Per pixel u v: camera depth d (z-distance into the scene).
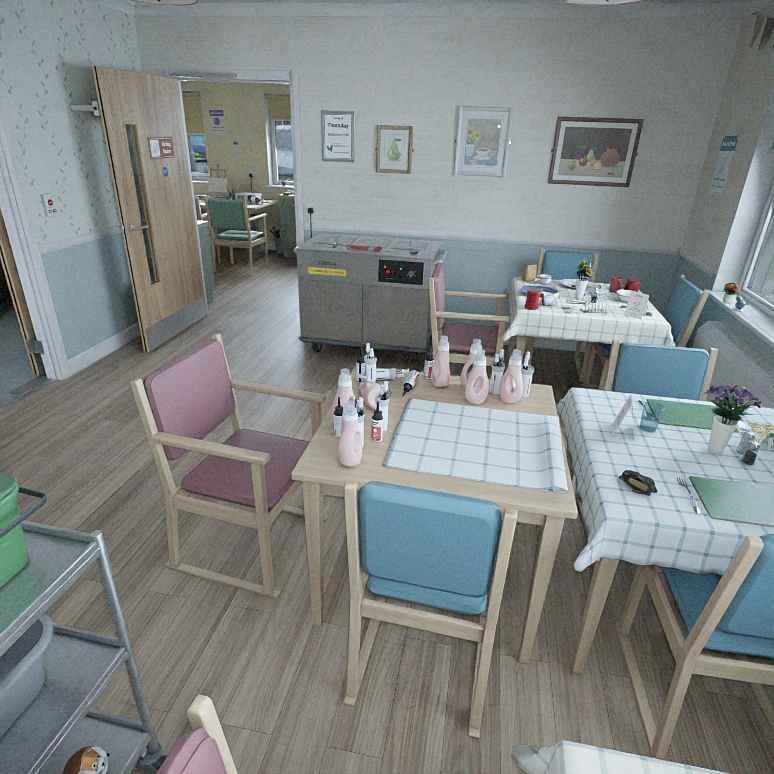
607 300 3.632
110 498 2.760
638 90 3.898
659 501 1.663
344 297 4.195
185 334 4.880
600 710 1.829
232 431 3.390
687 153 4.010
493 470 1.783
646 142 4.028
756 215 3.397
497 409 2.184
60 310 3.880
